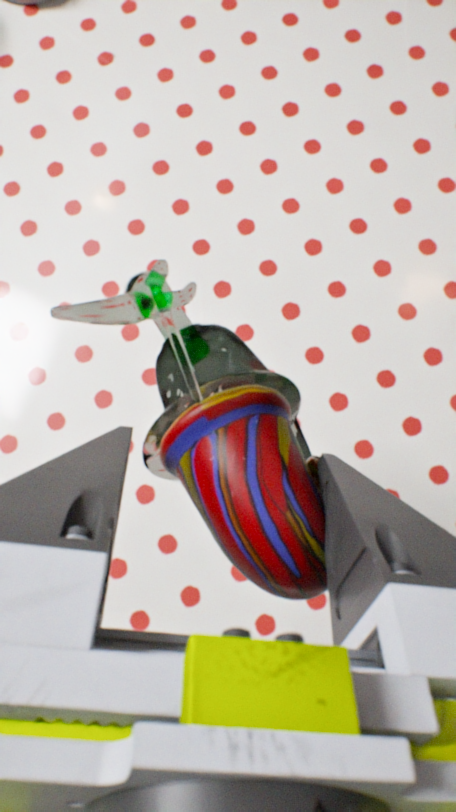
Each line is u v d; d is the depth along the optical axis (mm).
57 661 98
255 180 342
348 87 350
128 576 302
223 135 348
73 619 105
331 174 340
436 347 317
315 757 85
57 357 327
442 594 125
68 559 113
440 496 302
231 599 297
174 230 338
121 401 320
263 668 94
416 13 358
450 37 354
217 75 357
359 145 343
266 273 330
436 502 301
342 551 154
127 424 317
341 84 351
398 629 117
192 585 300
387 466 306
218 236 336
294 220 336
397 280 325
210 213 339
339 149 343
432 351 317
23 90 362
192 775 83
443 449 306
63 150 352
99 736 99
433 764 98
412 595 123
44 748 89
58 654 99
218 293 329
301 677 94
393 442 308
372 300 324
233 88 354
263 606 296
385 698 104
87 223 342
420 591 124
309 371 318
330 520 170
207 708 88
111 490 141
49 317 332
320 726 89
